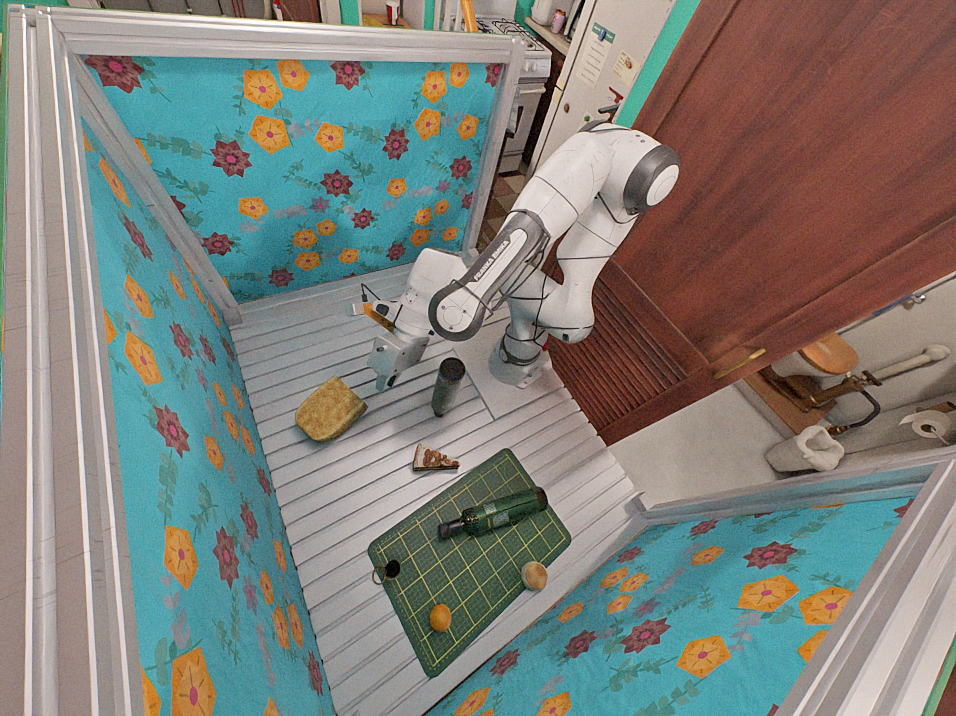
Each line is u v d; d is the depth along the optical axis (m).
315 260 1.075
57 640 0.189
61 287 0.289
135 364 0.429
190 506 0.428
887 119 0.665
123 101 0.601
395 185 0.999
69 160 0.374
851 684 0.259
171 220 0.759
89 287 0.320
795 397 2.255
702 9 0.834
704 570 0.597
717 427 2.145
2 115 0.372
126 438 0.357
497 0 2.432
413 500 0.879
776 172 0.826
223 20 0.576
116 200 0.569
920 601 0.301
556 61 2.639
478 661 0.743
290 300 1.108
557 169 0.560
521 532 0.889
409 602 0.768
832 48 0.692
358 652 0.712
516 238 0.555
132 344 0.441
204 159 0.724
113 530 0.236
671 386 1.286
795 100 0.759
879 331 2.050
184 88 0.624
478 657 0.747
